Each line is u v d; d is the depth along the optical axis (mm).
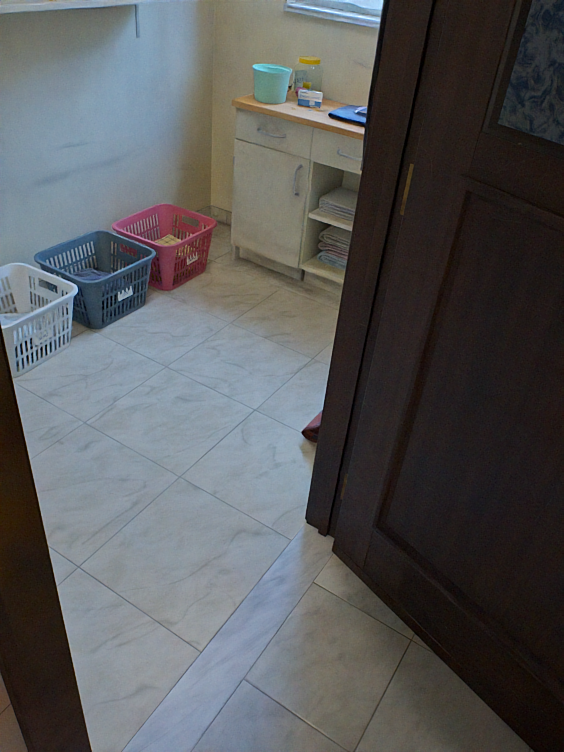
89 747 859
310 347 2640
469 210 1086
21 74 2279
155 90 2870
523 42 931
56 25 2322
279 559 1768
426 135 1093
